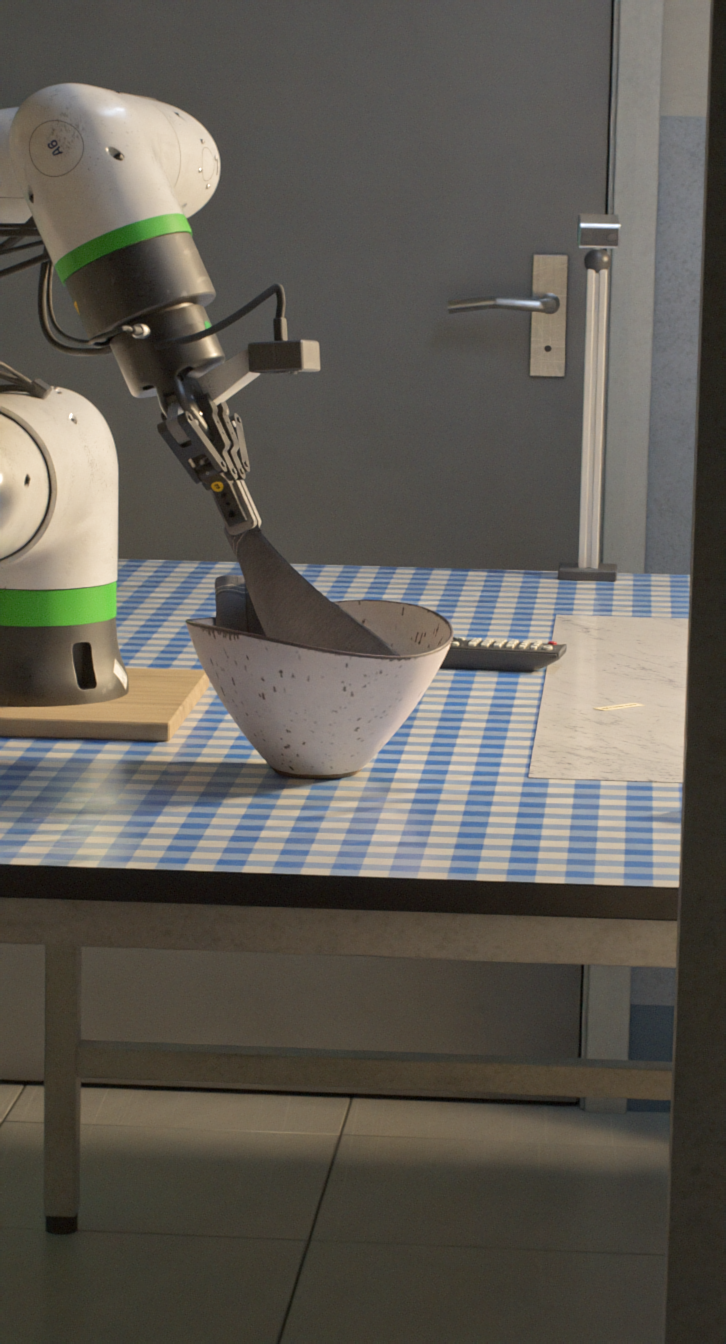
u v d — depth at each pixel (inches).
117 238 105.07
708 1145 78.49
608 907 92.49
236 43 168.96
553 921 93.06
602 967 174.44
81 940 94.11
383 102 168.89
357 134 169.23
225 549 173.02
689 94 167.65
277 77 169.07
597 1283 150.74
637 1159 168.16
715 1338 79.21
